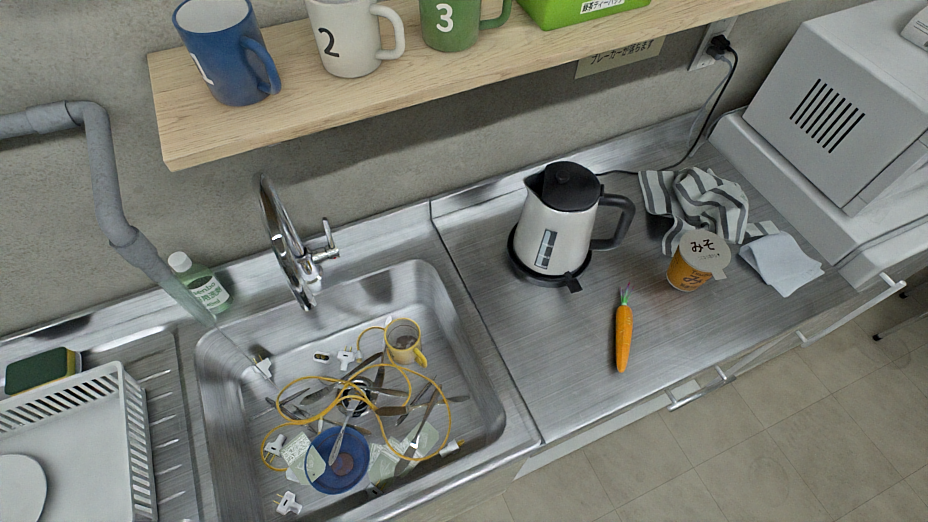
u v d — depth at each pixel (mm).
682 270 944
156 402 866
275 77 499
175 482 797
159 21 576
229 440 910
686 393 1593
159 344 924
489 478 983
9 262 752
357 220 1005
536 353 922
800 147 1075
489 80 595
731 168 1186
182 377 886
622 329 921
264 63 485
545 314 967
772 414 1666
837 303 990
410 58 597
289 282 672
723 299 991
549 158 1121
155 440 831
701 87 1146
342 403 1035
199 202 810
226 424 925
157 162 720
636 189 1145
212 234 879
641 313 971
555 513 1493
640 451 1594
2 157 625
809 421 1655
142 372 895
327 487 914
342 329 1121
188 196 791
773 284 1008
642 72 1014
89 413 848
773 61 1184
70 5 529
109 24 557
